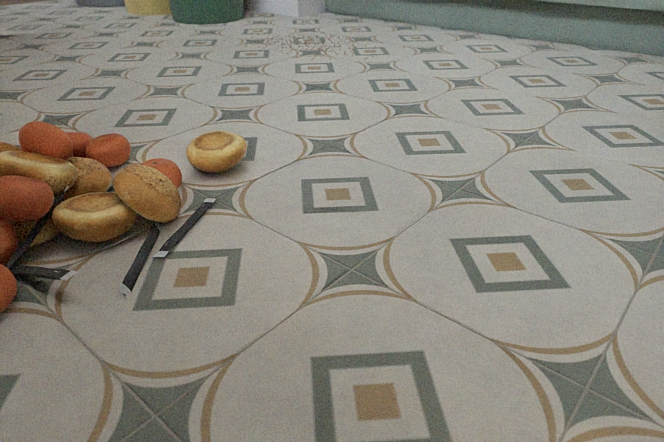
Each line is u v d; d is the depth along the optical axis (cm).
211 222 50.5
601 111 78.7
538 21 123.8
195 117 77.7
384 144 67.7
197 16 147.2
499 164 61.9
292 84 93.1
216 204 53.7
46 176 47.2
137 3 162.8
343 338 36.3
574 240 47.1
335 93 88.0
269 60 109.4
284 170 60.9
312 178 58.9
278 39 128.2
